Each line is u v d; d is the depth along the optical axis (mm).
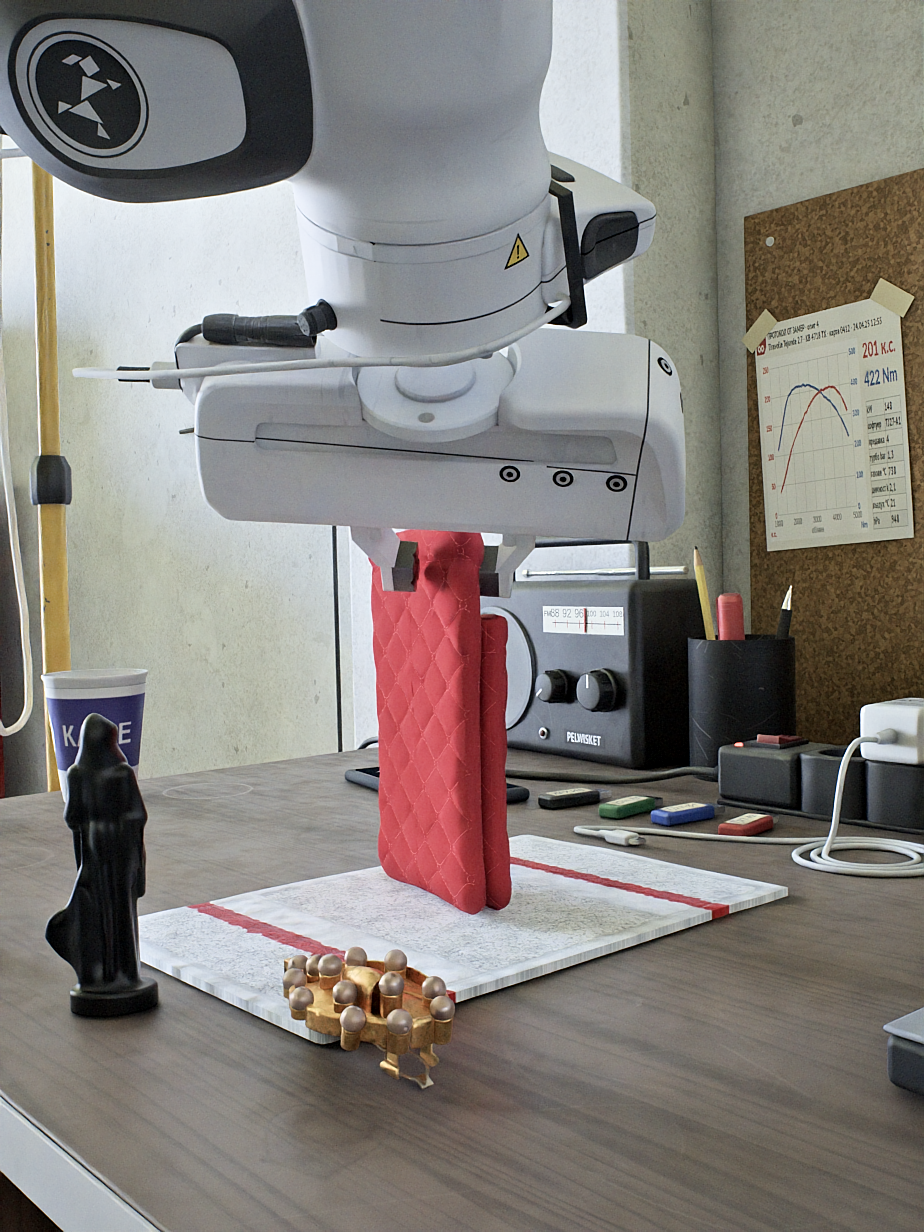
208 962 486
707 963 486
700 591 951
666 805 814
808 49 1094
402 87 347
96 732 440
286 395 464
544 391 449
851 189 1055
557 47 1152
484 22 340
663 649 965
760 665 883
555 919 536
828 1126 340
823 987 454
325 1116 355
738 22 1149
